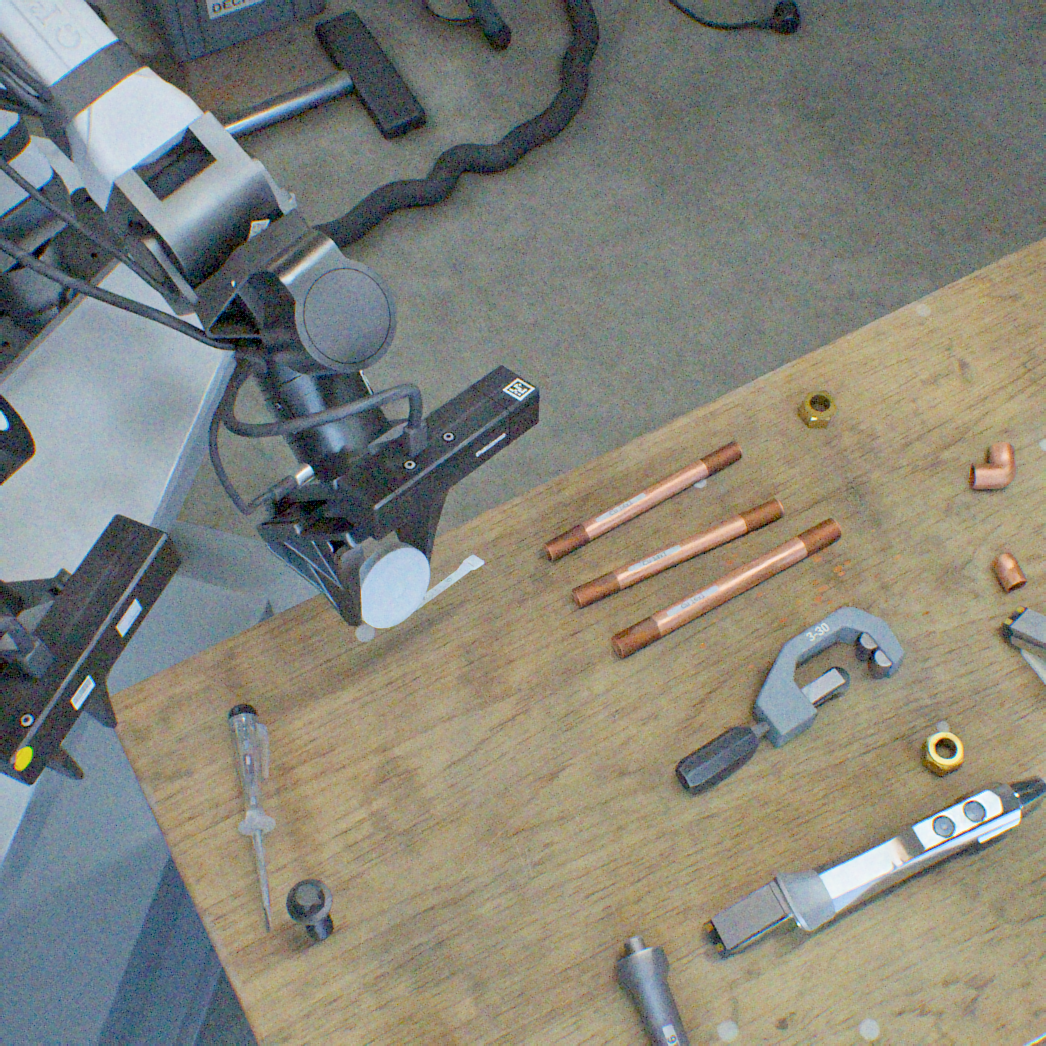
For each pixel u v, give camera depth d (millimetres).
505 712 1046
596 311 2190
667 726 1044
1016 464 1145
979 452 1149
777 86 2395
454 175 2264
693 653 1069
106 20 2436
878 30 2455
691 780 1004
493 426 841
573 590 1081
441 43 2425
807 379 1177
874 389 1173
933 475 1139
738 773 1029
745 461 1142
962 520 1122
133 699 1046
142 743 1032
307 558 926
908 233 2265
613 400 2121
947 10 2478
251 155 861
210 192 838
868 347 1191
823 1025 954
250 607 1688
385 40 2426
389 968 965
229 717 1026
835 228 2267
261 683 1053
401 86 2342
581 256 2235
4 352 1189
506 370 867
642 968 938
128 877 1547
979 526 1120
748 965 970
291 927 976
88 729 1619
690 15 2456
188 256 834
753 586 1094
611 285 2212
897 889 994
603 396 2124
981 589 1096
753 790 1024
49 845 1561
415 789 1020
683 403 2120
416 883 991
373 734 1037
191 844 1000
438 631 1073
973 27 2461
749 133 2350
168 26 2320
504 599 1086
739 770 1030
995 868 1002
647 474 1135
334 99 2367
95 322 1215
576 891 990
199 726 1038
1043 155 2339
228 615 1683
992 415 1164
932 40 2447
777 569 1089
